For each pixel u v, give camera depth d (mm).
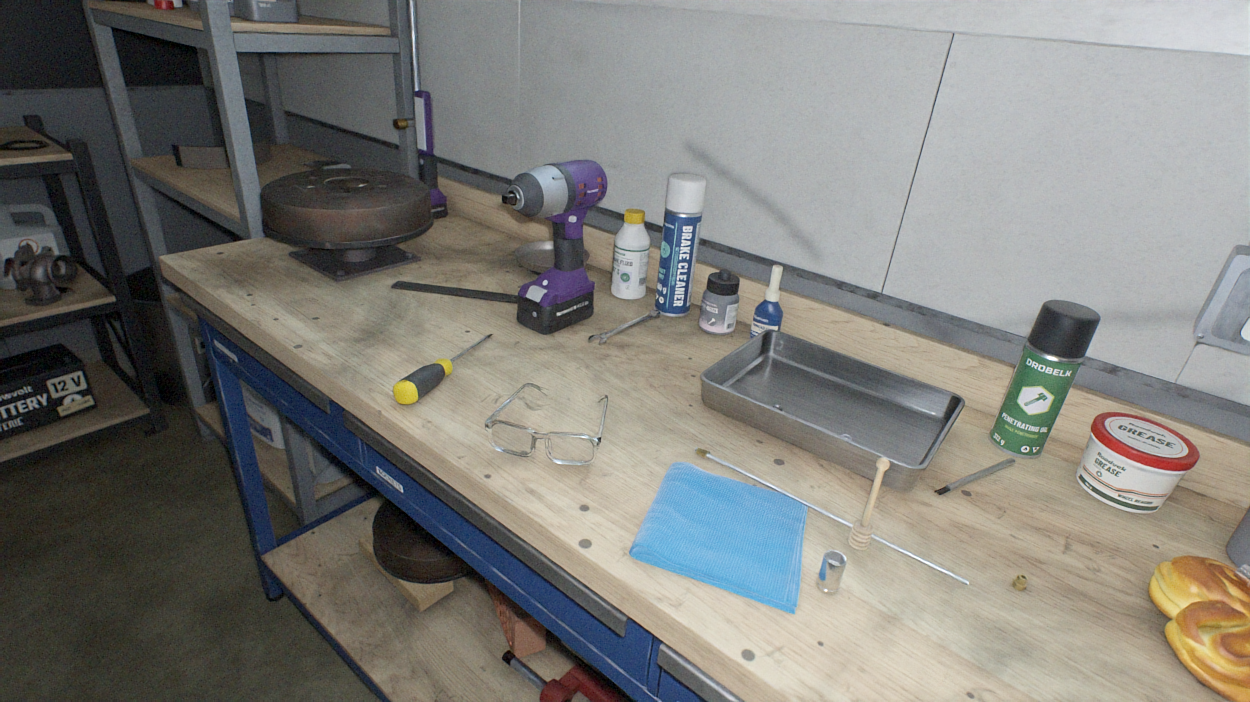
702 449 812
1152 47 728
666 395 938
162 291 1956
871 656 575
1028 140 840
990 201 888
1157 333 817
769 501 739
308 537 1632
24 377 1959
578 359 1012
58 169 1774
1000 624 617
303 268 1247
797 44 986
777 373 1015
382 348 996
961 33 840
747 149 1091
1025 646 597
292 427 1651
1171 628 606
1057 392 819
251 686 1447
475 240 1464
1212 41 697
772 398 947
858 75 945
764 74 1033
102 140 2188
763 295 1138
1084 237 834
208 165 1744
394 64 1558
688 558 651
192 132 2380
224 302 1094
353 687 1463
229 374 1359
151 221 1869
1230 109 714
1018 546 714
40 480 1965
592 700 1297
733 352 974
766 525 704
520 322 1099
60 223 2149
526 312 1082
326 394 941
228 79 1278
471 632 1426
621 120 1236
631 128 1227
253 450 1460
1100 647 602
